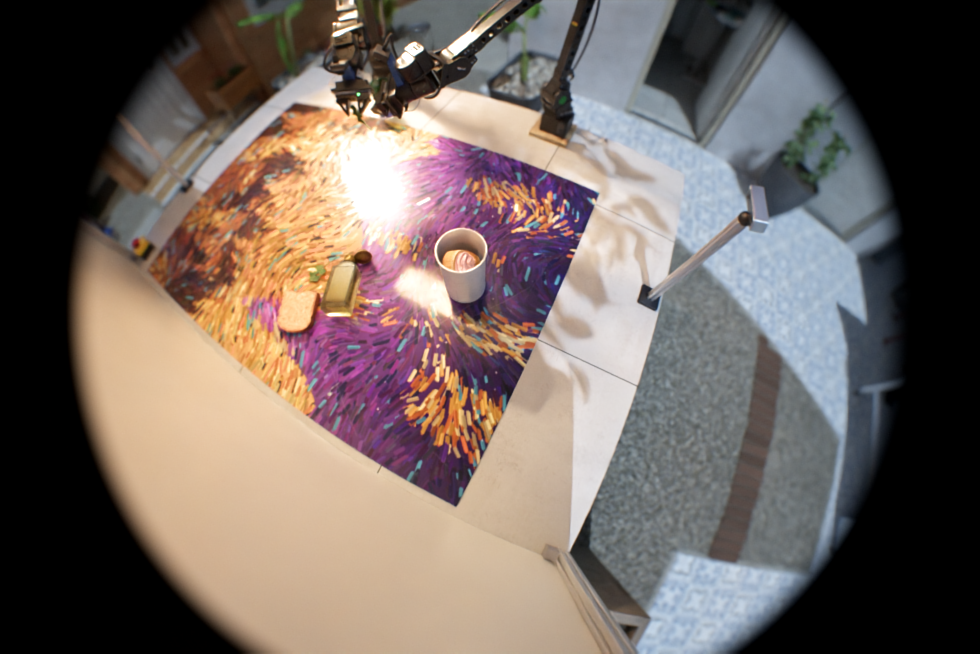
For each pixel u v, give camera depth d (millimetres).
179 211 870
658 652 939
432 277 780
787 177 1510
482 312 750
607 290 782
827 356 1519
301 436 563
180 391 369
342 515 366
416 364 702
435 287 771
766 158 1846
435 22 2874
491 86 1836
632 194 906
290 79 1945
